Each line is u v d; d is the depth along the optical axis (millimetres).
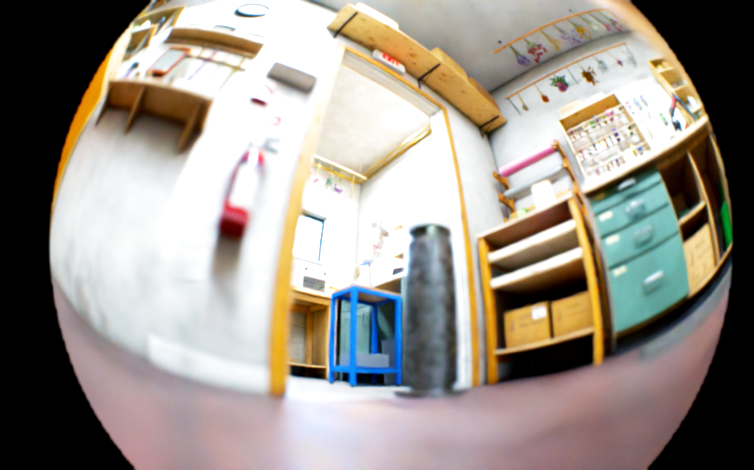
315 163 3974
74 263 263
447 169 1968
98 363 115
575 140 1834
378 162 3999
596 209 1158
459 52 2396
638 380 257
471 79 2404
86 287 322
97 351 158
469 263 1659
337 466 204
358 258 4055
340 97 3028
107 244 463
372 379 2163
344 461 224
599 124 1593
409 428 423
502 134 2617
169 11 420
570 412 298
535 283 1544
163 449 76
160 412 165
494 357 1415
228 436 213
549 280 1507
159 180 682
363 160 4108
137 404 129
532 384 929
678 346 237
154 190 661
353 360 1785
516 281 1487
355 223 4301
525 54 2238
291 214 1015
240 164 813
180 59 721
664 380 142
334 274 3777
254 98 1036
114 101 405
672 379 113
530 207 1929
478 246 1822
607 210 1127
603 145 1546
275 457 194
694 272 528
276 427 335
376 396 1063
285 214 1001
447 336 1142
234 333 749
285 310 882
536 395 603
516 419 375
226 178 885
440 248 1299
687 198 800
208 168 840
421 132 3590
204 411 284
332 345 2032
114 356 247
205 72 881
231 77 987
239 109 989
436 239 1313
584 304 1164
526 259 1626
